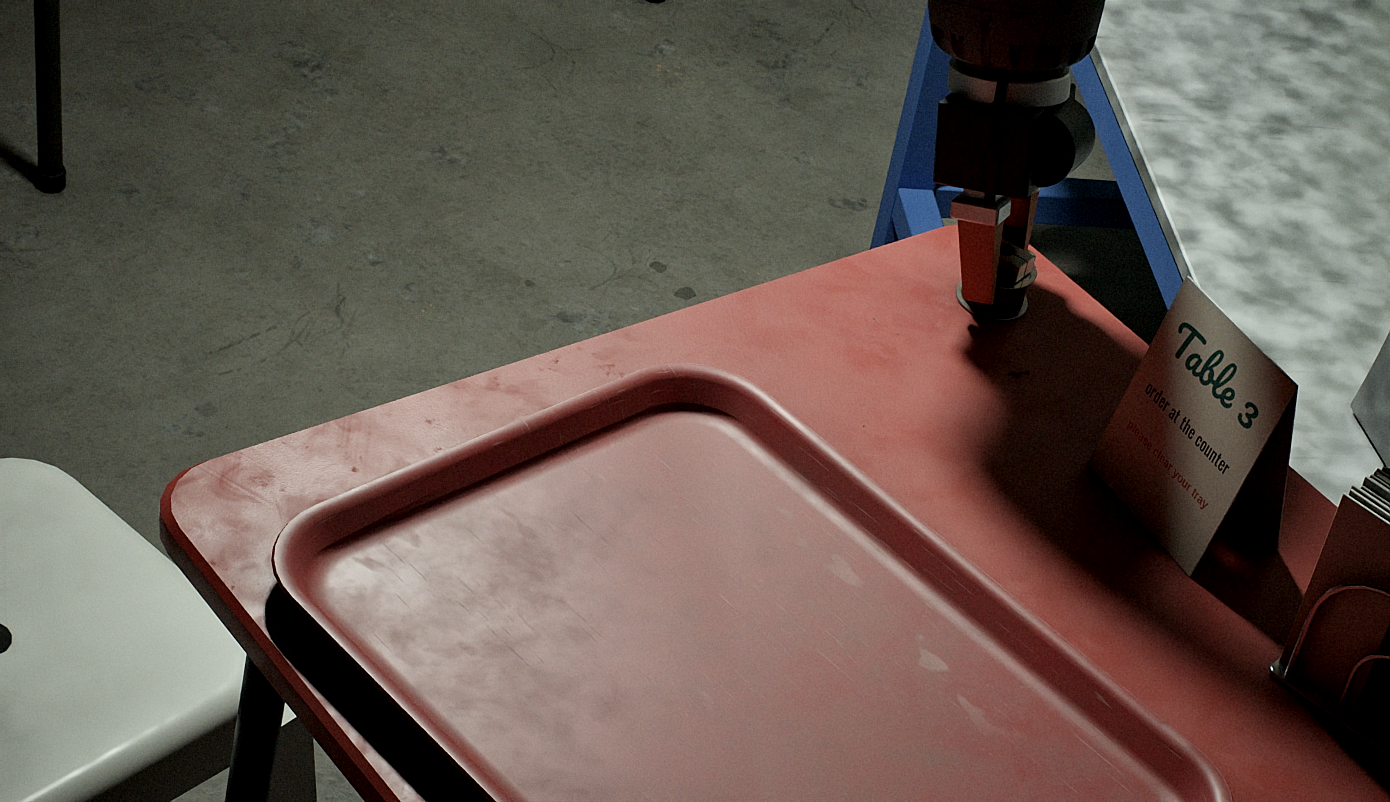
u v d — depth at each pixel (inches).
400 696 55.87
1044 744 58.59
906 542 62.14
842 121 128.36
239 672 71.79
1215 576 63.66
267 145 120.38
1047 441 66.42
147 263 113.08
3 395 105.77
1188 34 93.22
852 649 59.91
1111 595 62.64
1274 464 63.19
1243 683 61.10
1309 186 87.33
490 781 54.58
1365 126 90.60
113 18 126.05
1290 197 86.68
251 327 111.02
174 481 60.97
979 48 66.07
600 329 114.22
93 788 68.37
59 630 72.10
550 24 130.88
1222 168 87.32
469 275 115.62
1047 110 67.22
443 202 119.14
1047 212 116.83
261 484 61.23
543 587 59.93
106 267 112.50
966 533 63.50
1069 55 66.28
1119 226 117.69
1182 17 94.01
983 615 60.91
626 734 57.05
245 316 111.48
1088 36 66.48
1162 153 87.42
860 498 62.89
